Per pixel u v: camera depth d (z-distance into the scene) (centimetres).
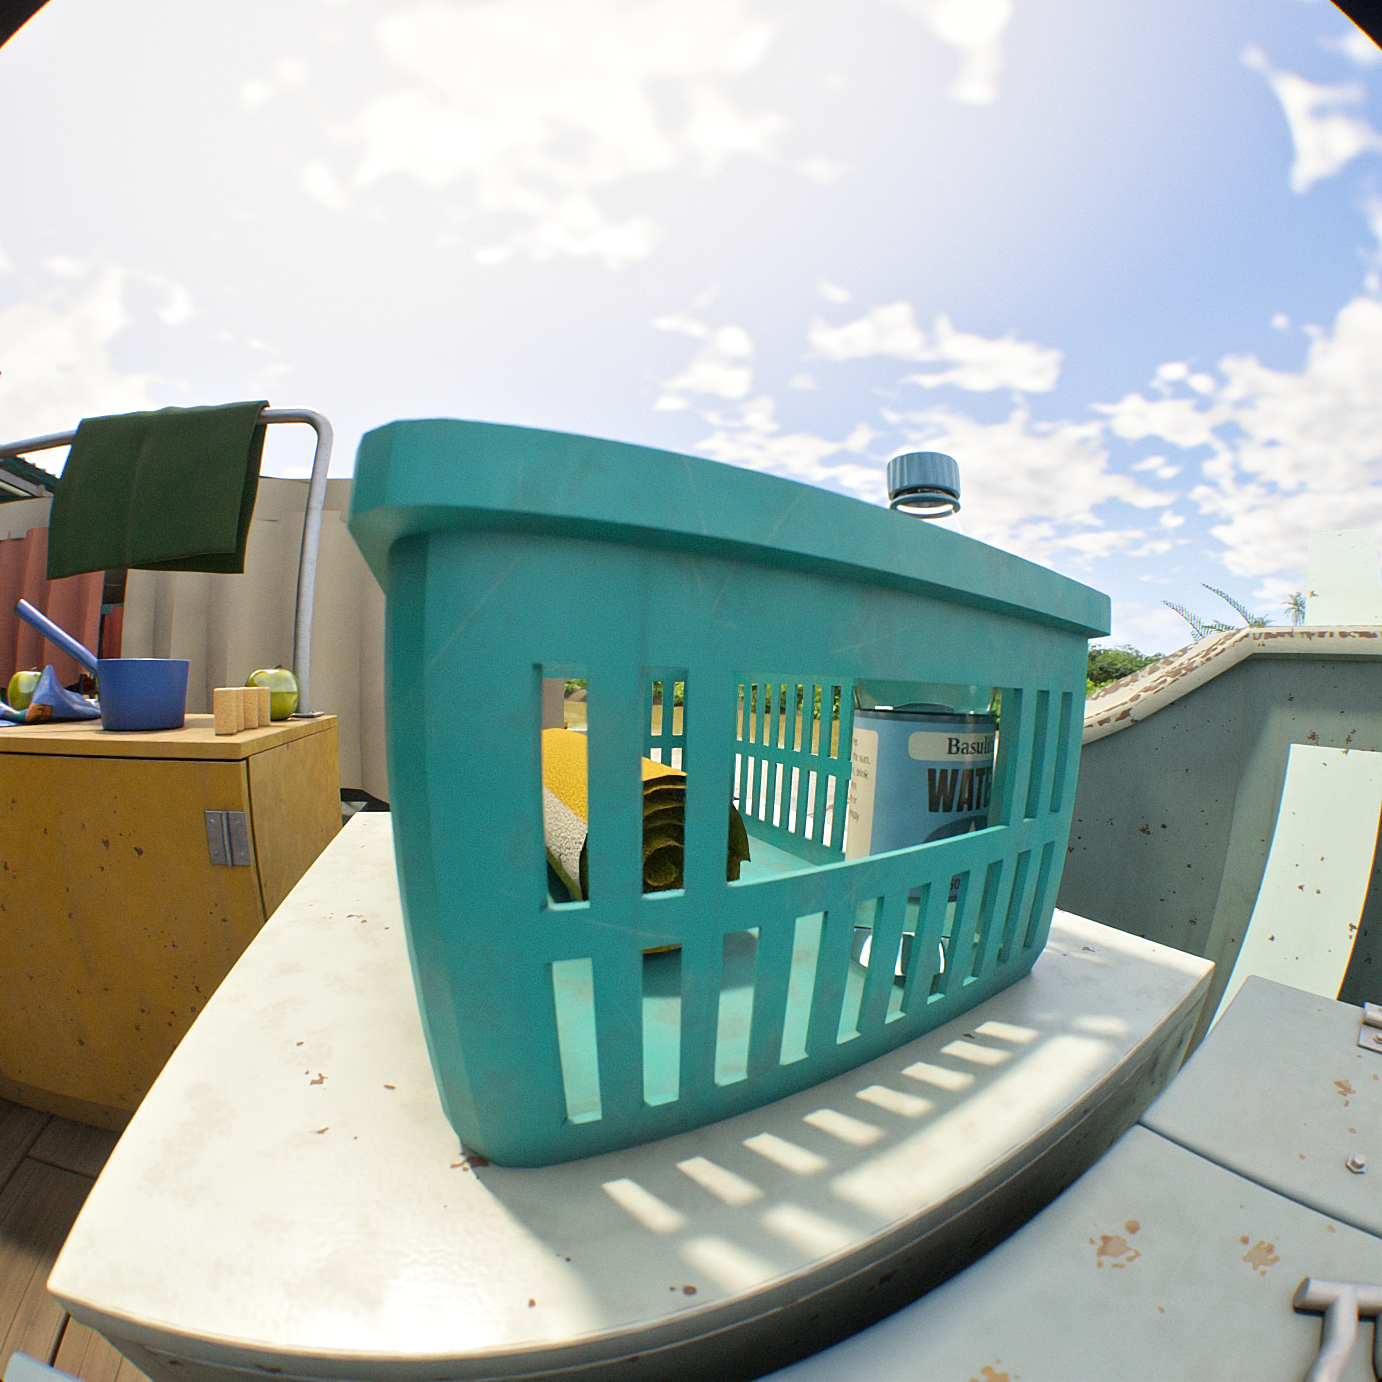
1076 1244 6.8
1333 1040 9.0
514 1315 6.3
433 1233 8.1
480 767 9.6
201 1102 9.4
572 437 9.0
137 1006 32.6
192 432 54.4
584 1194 10.1
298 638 66.0
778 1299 7.6
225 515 58.0
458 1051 10.0
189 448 54.6
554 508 9.0
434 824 9.5
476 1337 5.6
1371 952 23.7
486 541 9.3
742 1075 13.2
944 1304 6.3
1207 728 45.9
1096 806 56.1
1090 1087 12.3
